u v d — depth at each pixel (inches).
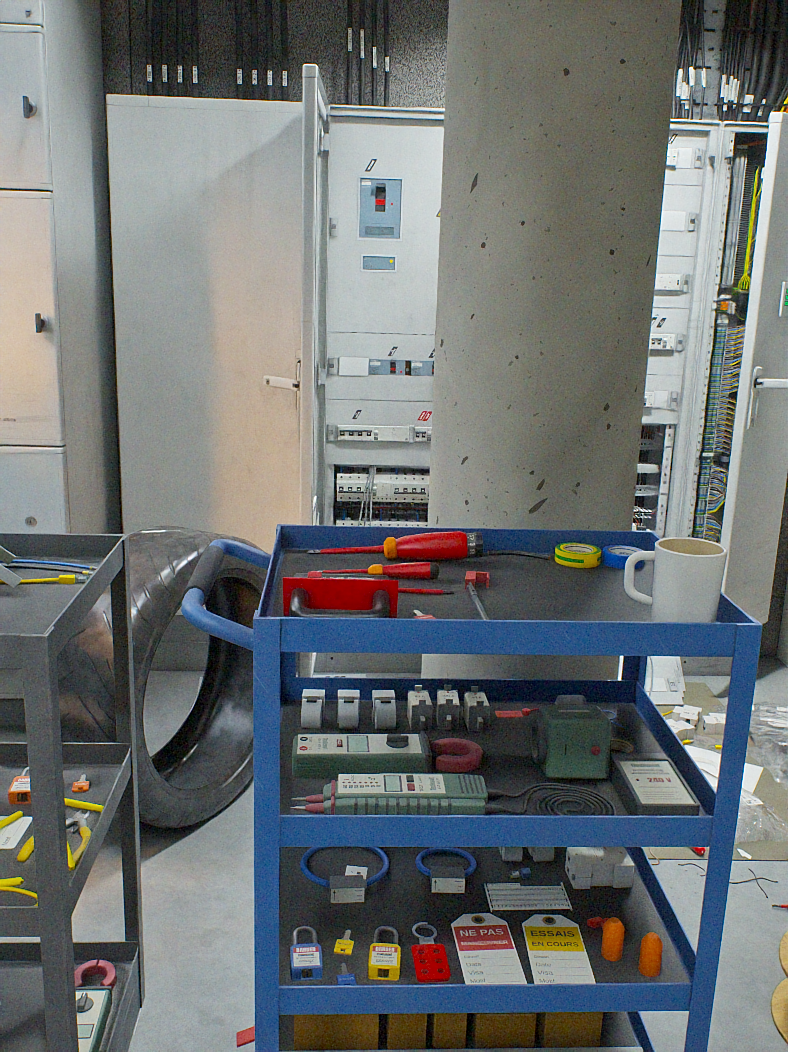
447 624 41.47
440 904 53.92
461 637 41.65
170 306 113.25
